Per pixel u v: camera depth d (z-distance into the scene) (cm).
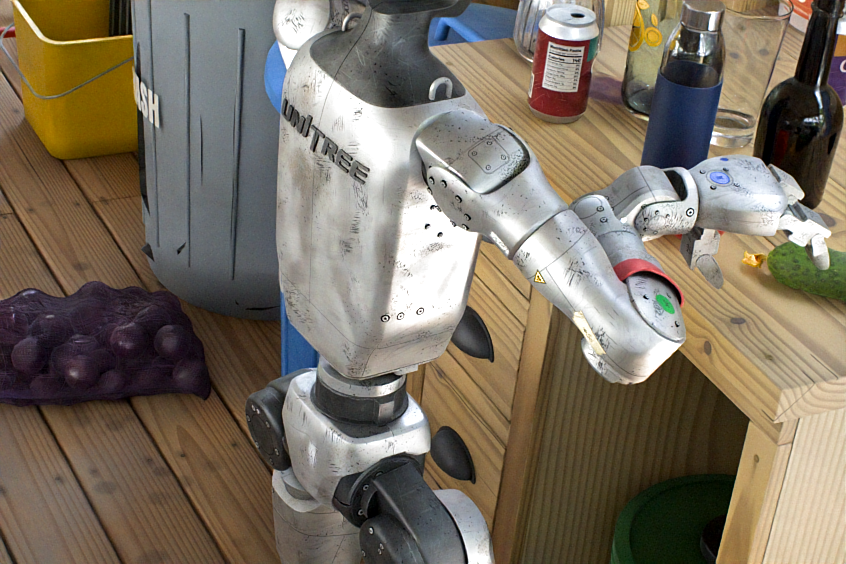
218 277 334.2
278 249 183.5
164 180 330.4
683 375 230.3
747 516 184.8
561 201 159.7
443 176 159.9
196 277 336.3
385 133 163.1
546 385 218.7
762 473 181.4
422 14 165.2
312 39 174.4
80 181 375.9
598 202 168.3
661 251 190.8
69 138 379.3
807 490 184.3
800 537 187.7
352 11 178.6
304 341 281.9
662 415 232.4
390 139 163.0
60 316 314.8
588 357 159.6
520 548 231.3
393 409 186.3
